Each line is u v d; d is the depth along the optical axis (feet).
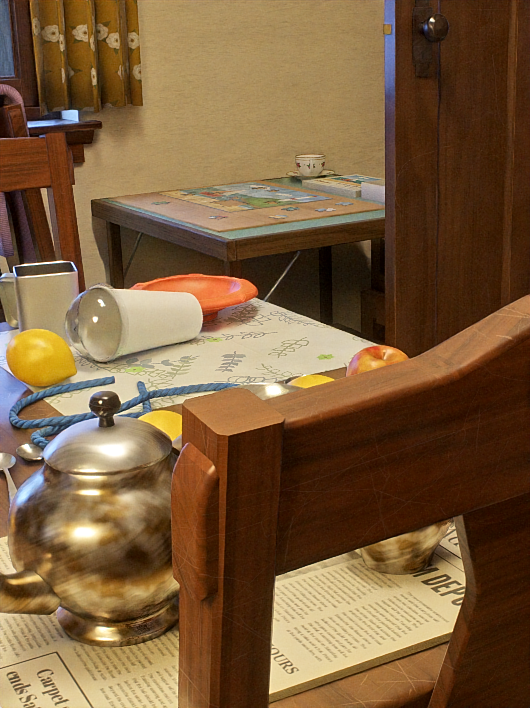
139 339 4.245
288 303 11.186
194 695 1.555
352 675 2.205
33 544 2.180
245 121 10.447
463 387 1.549
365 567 2.590
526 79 7.773
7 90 7.236
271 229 8.011
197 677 1.534
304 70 10.648
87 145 9.696
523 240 8.119
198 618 1.494
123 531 2.143
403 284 7.678
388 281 7.706
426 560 2.561
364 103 11.094
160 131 10.022
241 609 1.466
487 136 7.778
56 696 2.133
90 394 3.934
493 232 8.015
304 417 1.419
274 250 7.843
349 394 1.475
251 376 4.072
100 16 9.208
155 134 10.004
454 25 7.417
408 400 1.499
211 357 4.319
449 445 1.577
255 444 1.371
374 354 3.609
